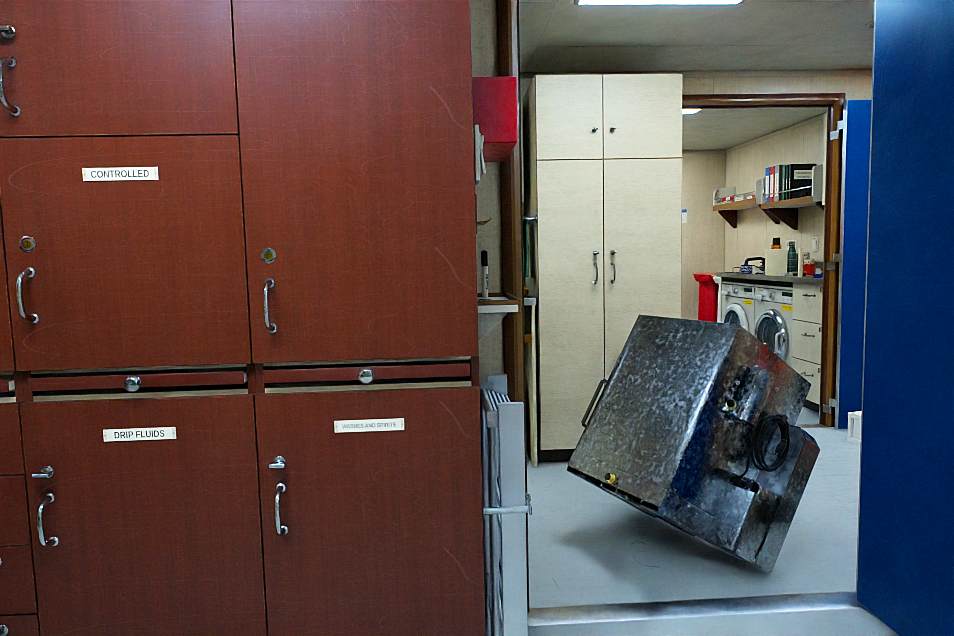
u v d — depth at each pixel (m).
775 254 5.015
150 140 1.335
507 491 1.510
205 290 1.369
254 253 1.368
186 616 1.432
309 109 1.348
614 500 3.004
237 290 1.373
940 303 1.701
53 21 1.303
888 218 1.886
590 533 2.658
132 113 1.328
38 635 1.417
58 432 1.379
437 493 1.439
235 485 1.411
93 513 1.399
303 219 1.368
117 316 1.364
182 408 1.389
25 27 1.301
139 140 1.334
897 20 1.826
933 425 1.737
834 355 4.093
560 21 3.004
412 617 1.462
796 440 2.365
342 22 1.336
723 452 2.321
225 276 1.369
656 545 2.536
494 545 1.546
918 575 1.809
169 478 1.401
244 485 1.412
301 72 1.340
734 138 6.316
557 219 3.410
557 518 2.816
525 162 3.784
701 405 2.269
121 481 1.396
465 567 1.458
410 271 1.391
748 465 2.283
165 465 1.398
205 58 1.327
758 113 5.168
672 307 3.489
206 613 1.434
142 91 1.325
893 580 1.911
